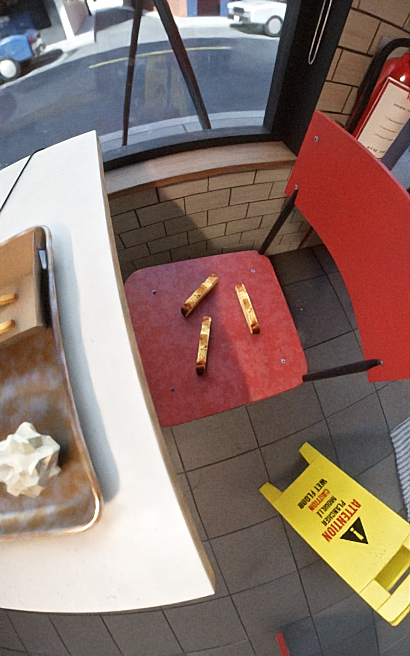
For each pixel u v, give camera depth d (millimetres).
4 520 140
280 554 700
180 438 848
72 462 167
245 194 634
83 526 132
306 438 844
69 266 223
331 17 198
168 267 544
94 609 124
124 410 183
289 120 472
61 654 478
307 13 213
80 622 564
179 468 814
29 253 201
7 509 149
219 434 853
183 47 498
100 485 164
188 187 553
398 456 793
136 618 595
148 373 472
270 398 892
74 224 240
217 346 489
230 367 477
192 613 612
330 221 321
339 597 609
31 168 283
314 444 836
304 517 559
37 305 172
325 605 601
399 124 300
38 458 138
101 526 152
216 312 511
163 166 494
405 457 792
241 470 812
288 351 486
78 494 159
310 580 652
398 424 845
